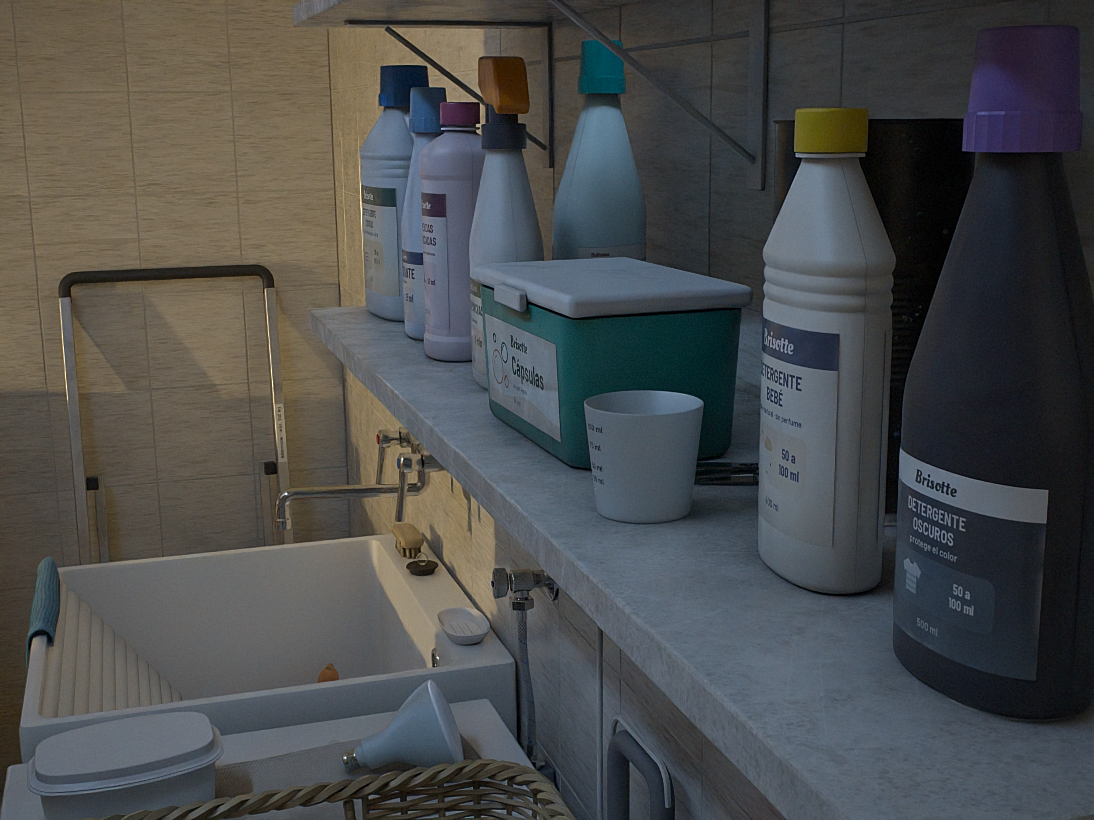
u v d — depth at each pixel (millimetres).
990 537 455
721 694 489
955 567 469
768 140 963
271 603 2178
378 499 2634
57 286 2732
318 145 2834
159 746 1362
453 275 1142
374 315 1441
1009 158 450
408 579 2008
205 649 2160
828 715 471
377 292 1410
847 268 555
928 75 770
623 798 1282
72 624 1946
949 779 425
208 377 2859
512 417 894
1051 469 442
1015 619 455
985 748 445
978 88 452
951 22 746
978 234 457
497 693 1703
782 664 515
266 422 2915
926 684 495
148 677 2075
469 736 1564
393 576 2079
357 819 1378
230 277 2832
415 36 2021
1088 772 428
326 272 2891
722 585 602
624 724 1255
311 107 2814
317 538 3000
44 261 2716
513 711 1716
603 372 781
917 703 479
